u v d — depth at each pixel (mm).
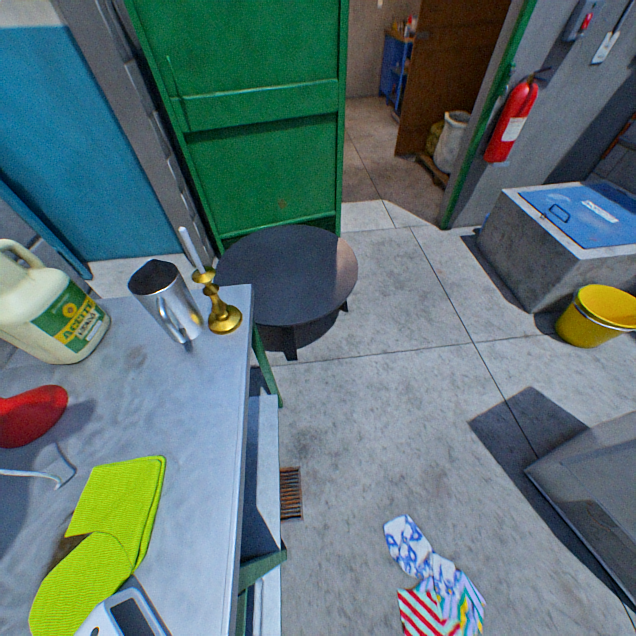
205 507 440
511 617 942
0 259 487
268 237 1693
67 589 383
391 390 1460
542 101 1703
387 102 4663
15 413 503
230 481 462
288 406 1422
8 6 1206
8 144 1578
